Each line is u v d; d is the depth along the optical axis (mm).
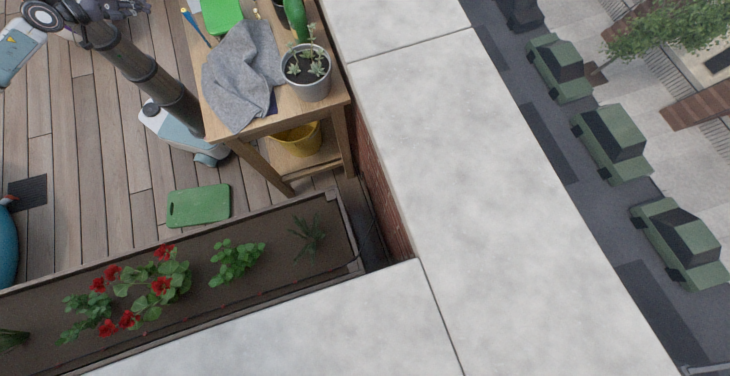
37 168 1809
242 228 1216
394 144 630
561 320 520
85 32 807
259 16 966
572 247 556
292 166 1493
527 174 602
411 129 640
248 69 879
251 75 880
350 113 1228
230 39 927
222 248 1192
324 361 509
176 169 1787
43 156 1833
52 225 1701
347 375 502
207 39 993
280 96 919
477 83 670
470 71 681
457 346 511
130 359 520
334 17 739
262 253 1183
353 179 1739
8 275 1565
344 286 546
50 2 862
